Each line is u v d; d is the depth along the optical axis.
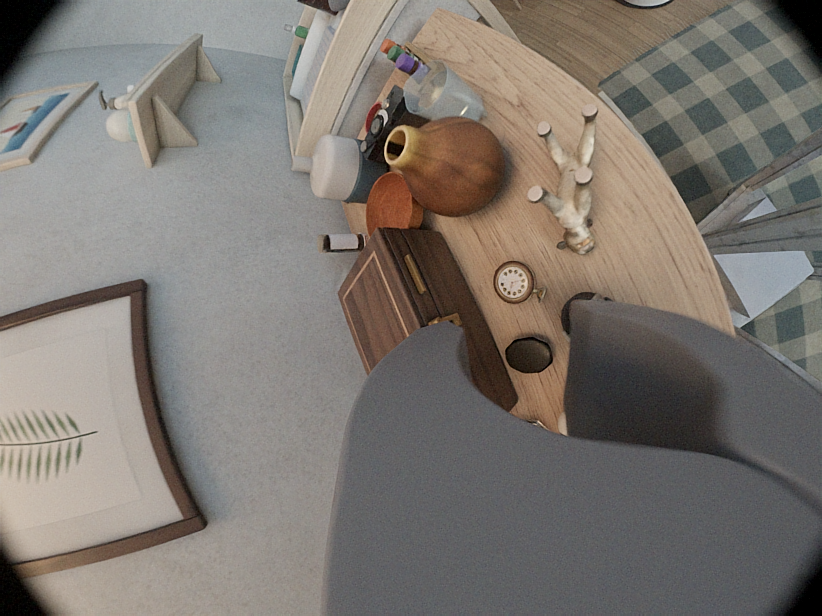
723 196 0.285
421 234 0.256
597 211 0.144
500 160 0.159
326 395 0.352
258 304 0.334
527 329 0.225
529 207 0.191
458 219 0.261
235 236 0.339
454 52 0.179
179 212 0.272
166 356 0.213
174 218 0.264
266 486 0.235
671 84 0.256
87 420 0.095
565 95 0.123
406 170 0.161
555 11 0.371
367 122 0.336
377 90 0.343
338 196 0.330
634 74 0.334
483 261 0.249
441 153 0.147
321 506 0.266
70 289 0.111
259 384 0.293
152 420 0.162
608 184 0.130
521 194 0.193
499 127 0.184
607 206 0.137
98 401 0.115
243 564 0.153
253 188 0.390
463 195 0.173
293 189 0.456
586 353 0.062
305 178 0.490
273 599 0.141
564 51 0.470
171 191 0.264
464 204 0.184
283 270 0.383
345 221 0.519
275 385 0.308
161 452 0.154
